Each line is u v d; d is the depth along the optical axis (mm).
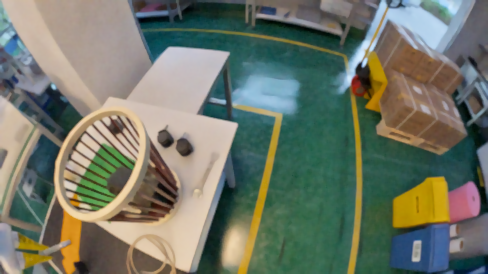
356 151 1444
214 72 956
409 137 1502
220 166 601
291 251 1067
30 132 528
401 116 1249
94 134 662
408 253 787
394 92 1313
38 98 1563
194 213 521
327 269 984
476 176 1193
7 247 96
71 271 361
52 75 679
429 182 819
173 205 525
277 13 2382
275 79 1872
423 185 873
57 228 436
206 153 624
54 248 212
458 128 1037
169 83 919
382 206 1185
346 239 1083
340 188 1283
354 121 1609
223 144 642
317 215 1187
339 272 963
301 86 1827
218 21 2607
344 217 1168
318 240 1096
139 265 424
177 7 2610
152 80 937
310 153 1439
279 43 2251
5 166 372
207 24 2558
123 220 335
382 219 1131
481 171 1118
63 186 264
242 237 1121
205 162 607
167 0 2191
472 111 1527
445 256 514
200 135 661
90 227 464
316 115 1636
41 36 408
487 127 1134
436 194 754
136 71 1038
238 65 1988
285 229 1146
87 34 591
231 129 674
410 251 777
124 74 941
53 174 764
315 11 2184
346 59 2140
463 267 673
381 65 1578
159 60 1034
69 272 356
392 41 1341
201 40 2293
